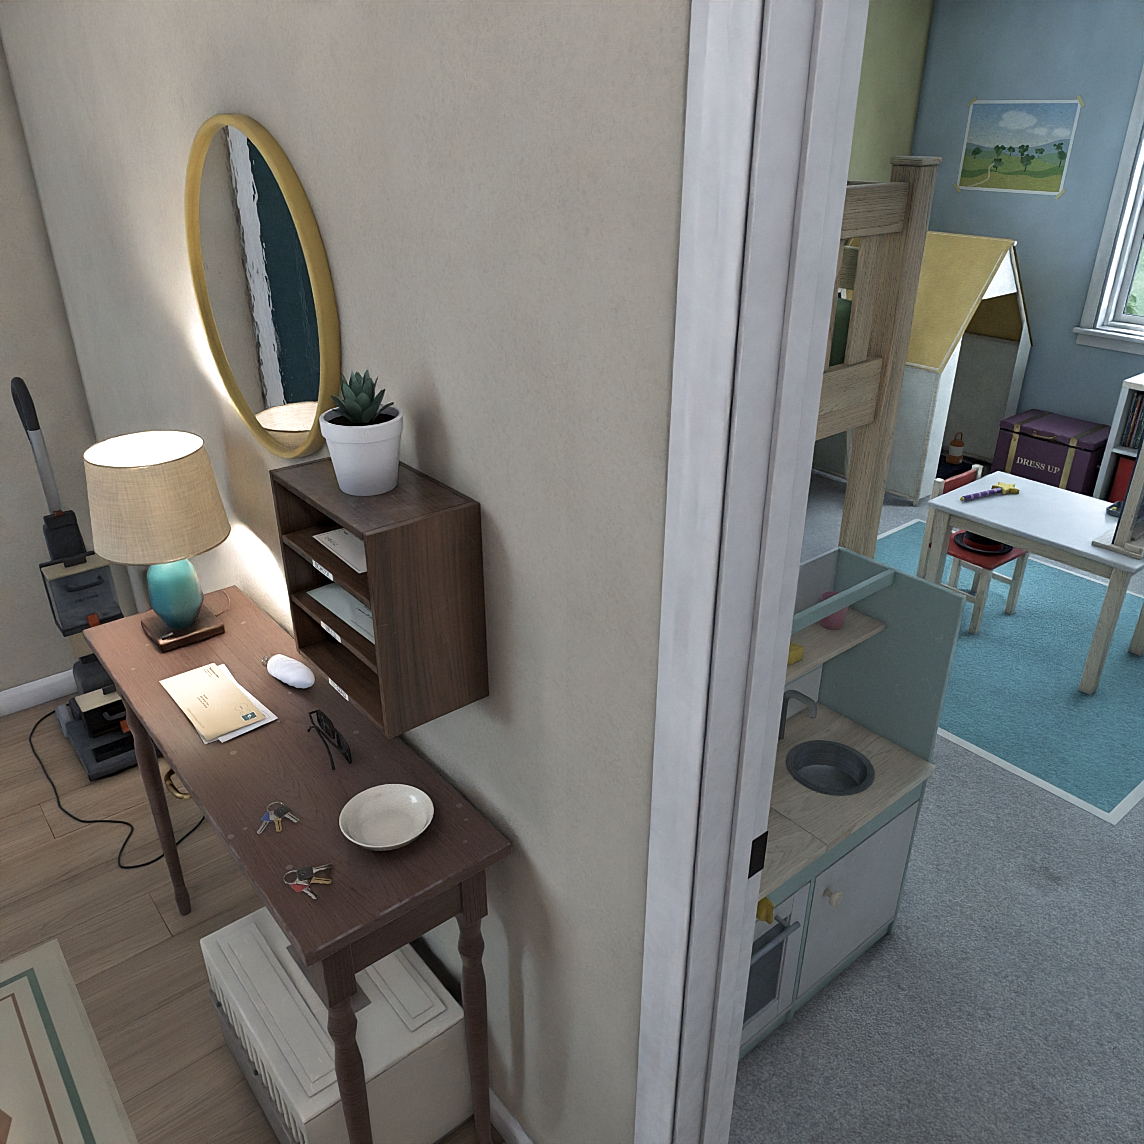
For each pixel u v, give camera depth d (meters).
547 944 1.417
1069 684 3.188
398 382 1.279
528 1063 1.610
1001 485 3.440
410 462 1.319
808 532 4.347
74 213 2.359
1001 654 3.364
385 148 1.136
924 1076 1.900
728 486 0.848
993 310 4.777
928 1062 1.928
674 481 0.879
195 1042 1.969
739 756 1.021
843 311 1.906
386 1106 1.633
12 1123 1.806
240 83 1.399
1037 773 2.760
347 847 1.368
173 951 2.182
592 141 0.858
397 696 1.223
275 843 1.375
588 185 0.879
